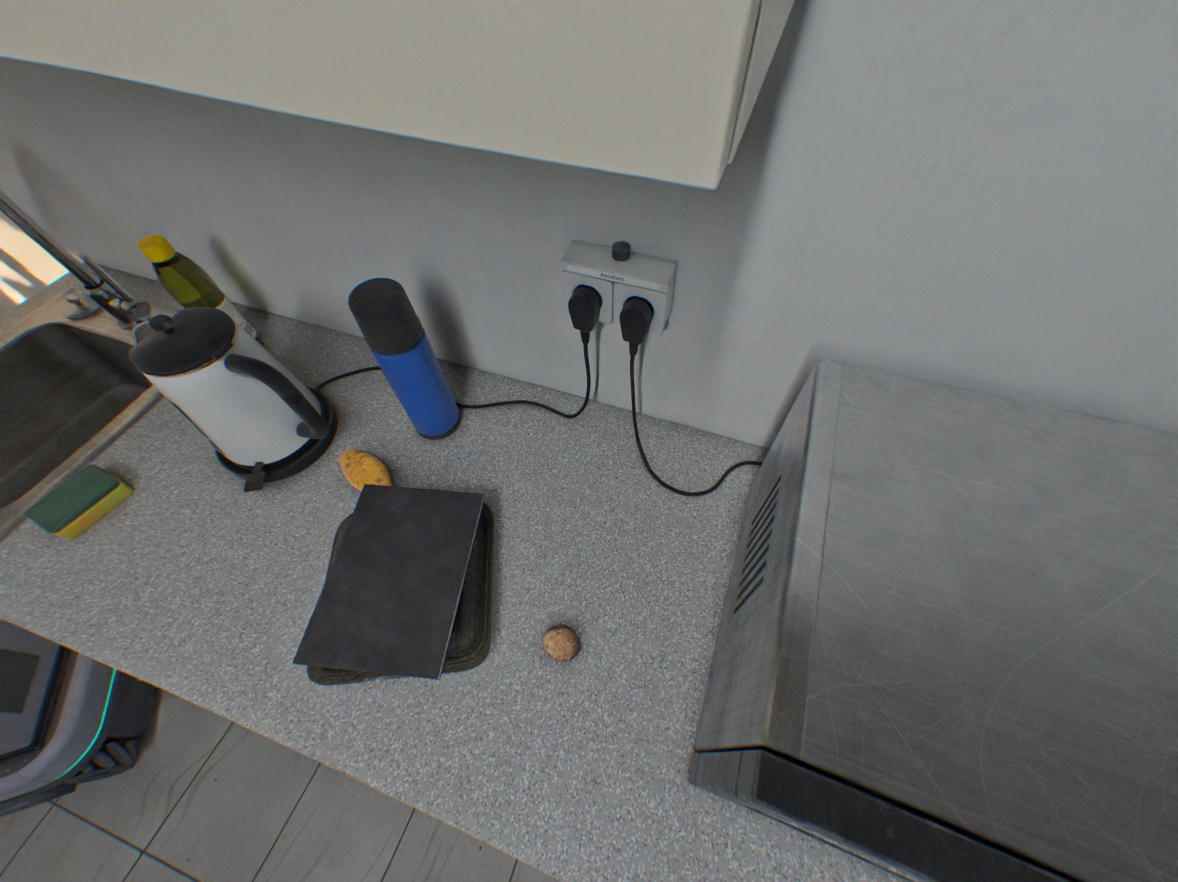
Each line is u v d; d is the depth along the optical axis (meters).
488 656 0.609
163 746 1.358
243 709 0.585
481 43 0.142
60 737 1.163
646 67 0.133
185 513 0.728
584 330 0.601
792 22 0.362
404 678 0.598
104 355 1.014
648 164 0.153
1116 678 0.321
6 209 0.761
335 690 0.592
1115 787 0.291
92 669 1.254
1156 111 0.340
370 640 0.549
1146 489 0.393
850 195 0.439
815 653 0.332
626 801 0.526
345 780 1.300
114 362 1.026
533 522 0.706
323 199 0.671
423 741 0.561
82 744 1.198
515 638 0.620
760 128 0.421
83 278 0.862
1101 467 0.404
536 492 0.733
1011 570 0.360
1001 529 0.377
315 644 0.549
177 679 0.605
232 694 0.594
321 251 0.762
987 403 0.442
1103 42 0.323
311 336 0.925
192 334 0.611
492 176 0.549
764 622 0.382
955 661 0.327
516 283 0.671
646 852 0.503
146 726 1.385
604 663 0.601
